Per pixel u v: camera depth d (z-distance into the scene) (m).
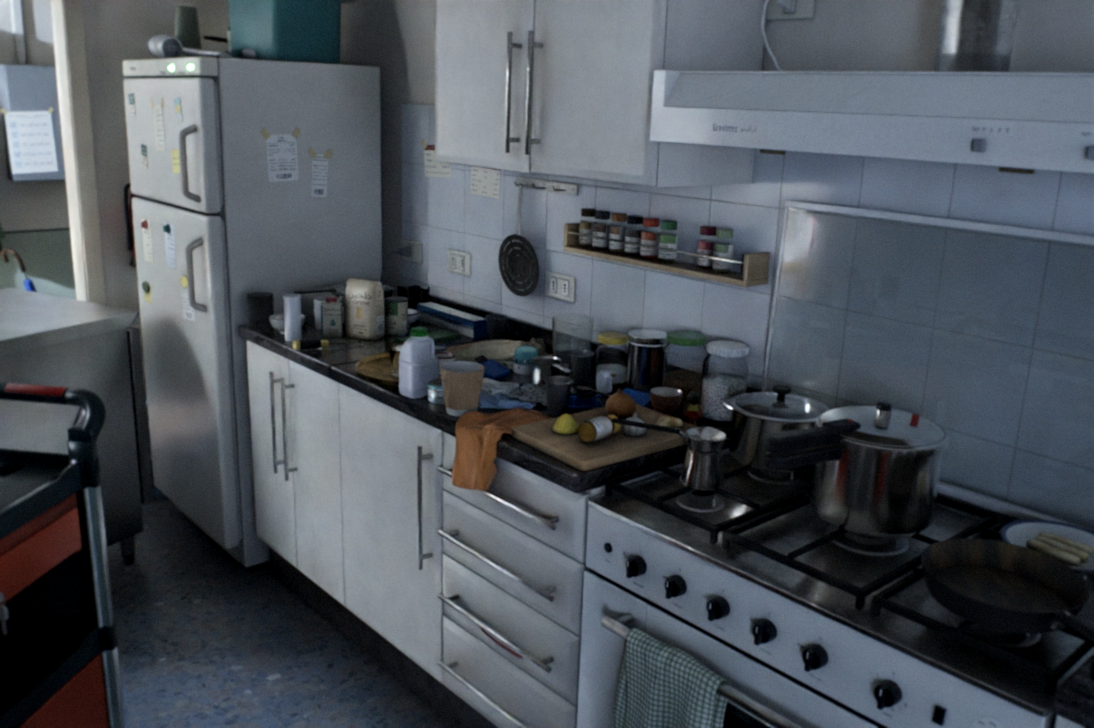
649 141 1.978
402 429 2.403
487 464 2.077
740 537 1.678
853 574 1.628
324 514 2.810
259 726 2.500
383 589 2.605
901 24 1.898
